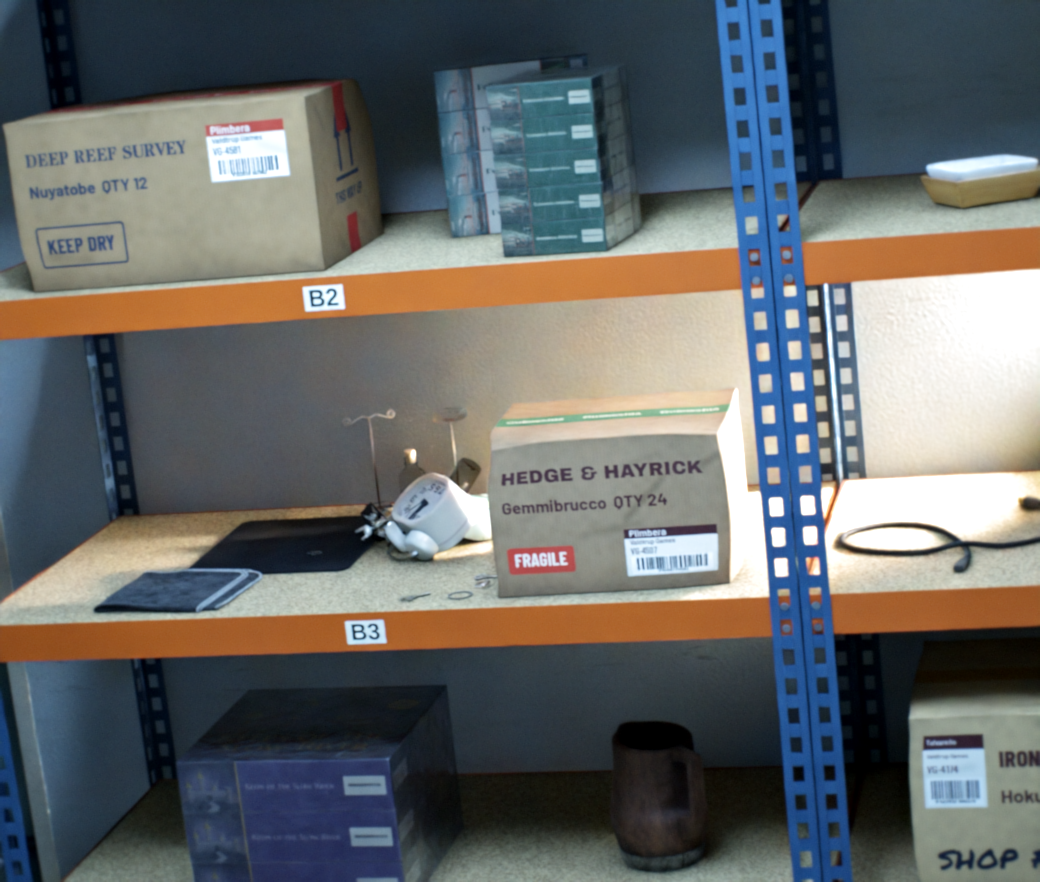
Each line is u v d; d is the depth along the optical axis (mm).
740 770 3644
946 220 2954
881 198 3196
